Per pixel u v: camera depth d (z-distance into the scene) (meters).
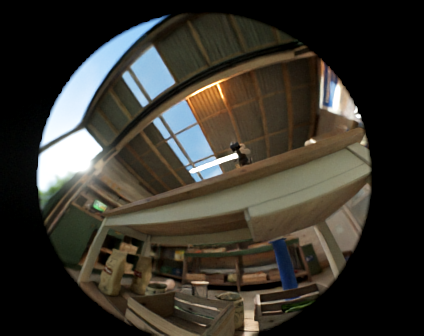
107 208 1.754
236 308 0.271
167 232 0.866
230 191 0.343
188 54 1.055
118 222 0.553
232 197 0.323
